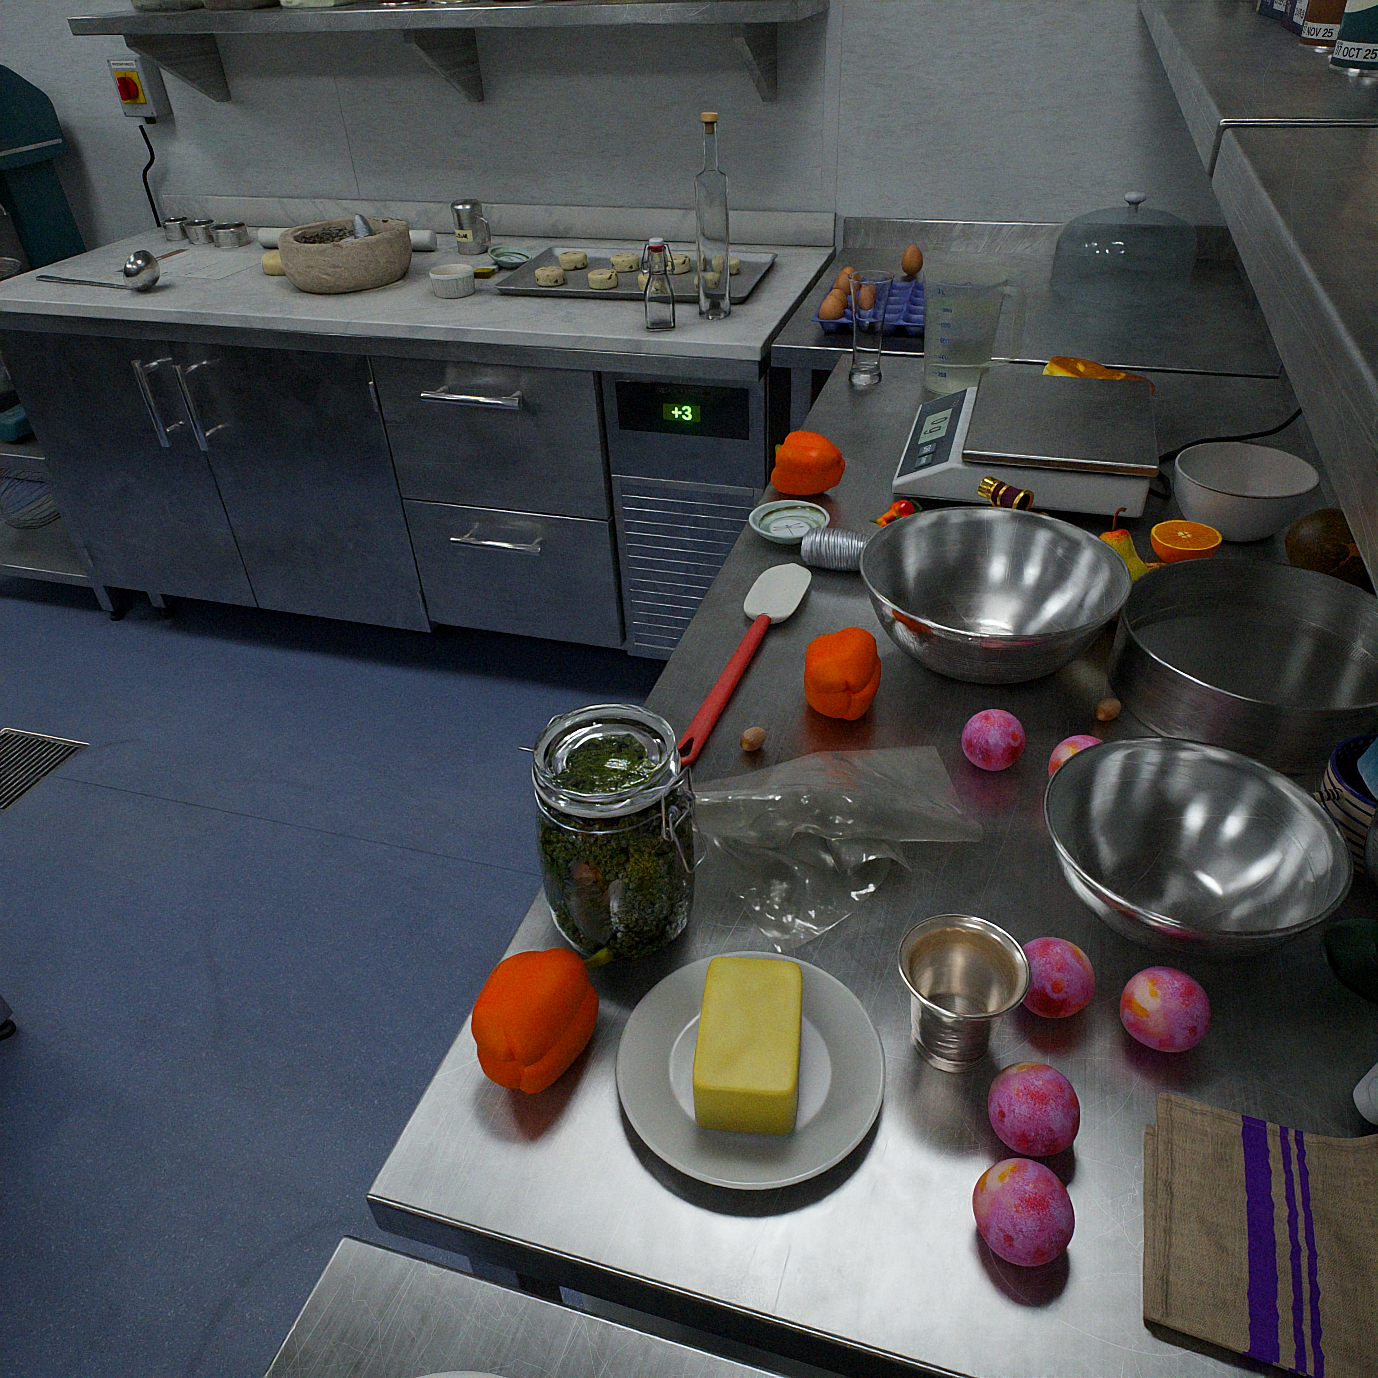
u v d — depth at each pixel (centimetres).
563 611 234.0
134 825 221.7
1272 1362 52.2
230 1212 153.2
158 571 265.3
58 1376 136.6
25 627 288.6
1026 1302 55.4
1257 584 104.2
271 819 221.5
